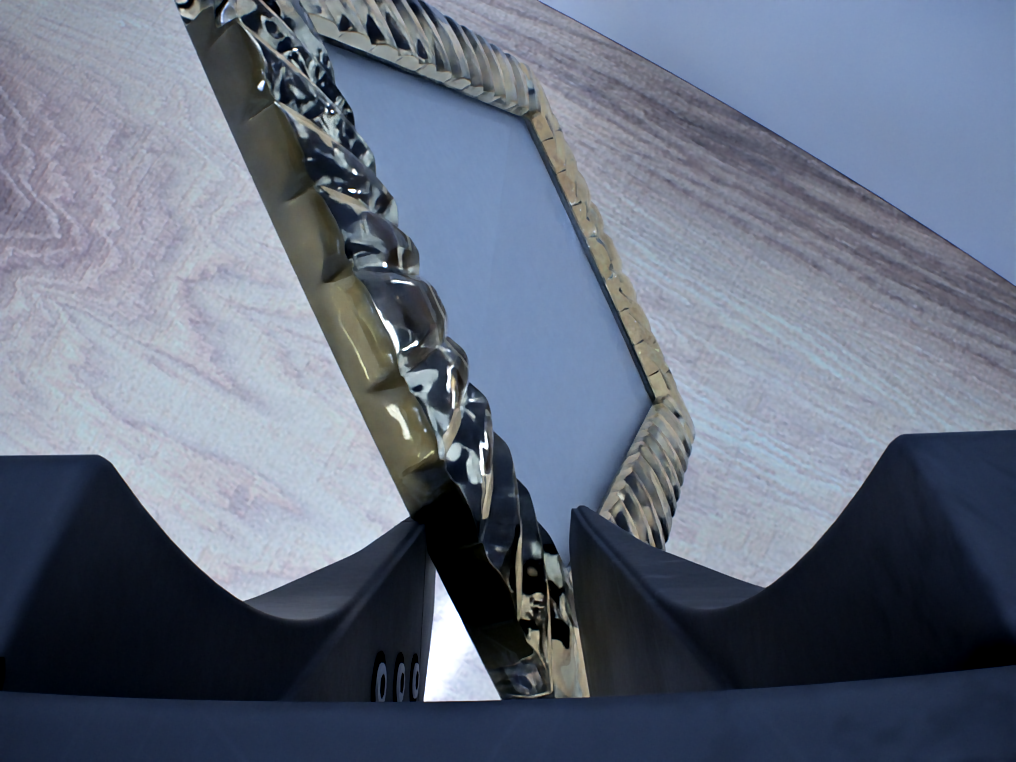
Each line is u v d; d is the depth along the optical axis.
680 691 0.067
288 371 0.406
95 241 0.426
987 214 0.362
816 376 0.392
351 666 0.074
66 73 0.449
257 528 0.392
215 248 0.421
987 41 0.275
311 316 0.411
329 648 0.066
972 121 0.317
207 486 0.397
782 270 0.403
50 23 0.457
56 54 0.452
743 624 0.053
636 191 0.415
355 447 0.397
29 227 0.430
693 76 0.417
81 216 0.429
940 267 0.399
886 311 0.396
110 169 0.434
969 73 0.295
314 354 0.407
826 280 0.401
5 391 0.412
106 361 0.412
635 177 0.416
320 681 0.063
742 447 0.387
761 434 0.388
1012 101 0.292
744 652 0.053
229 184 0.428
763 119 0.413
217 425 0.402
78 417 0.407
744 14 0.349
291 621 0.058
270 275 0.416
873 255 0.402
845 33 0.320
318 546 0.389
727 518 0.381
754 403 0.391
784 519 0.380
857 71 0.336
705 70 0.406
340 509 0.391
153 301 0.417
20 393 0.412
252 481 0.396
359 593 0.083
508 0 0.441
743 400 0.392
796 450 0.386
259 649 0.051
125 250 0.424
